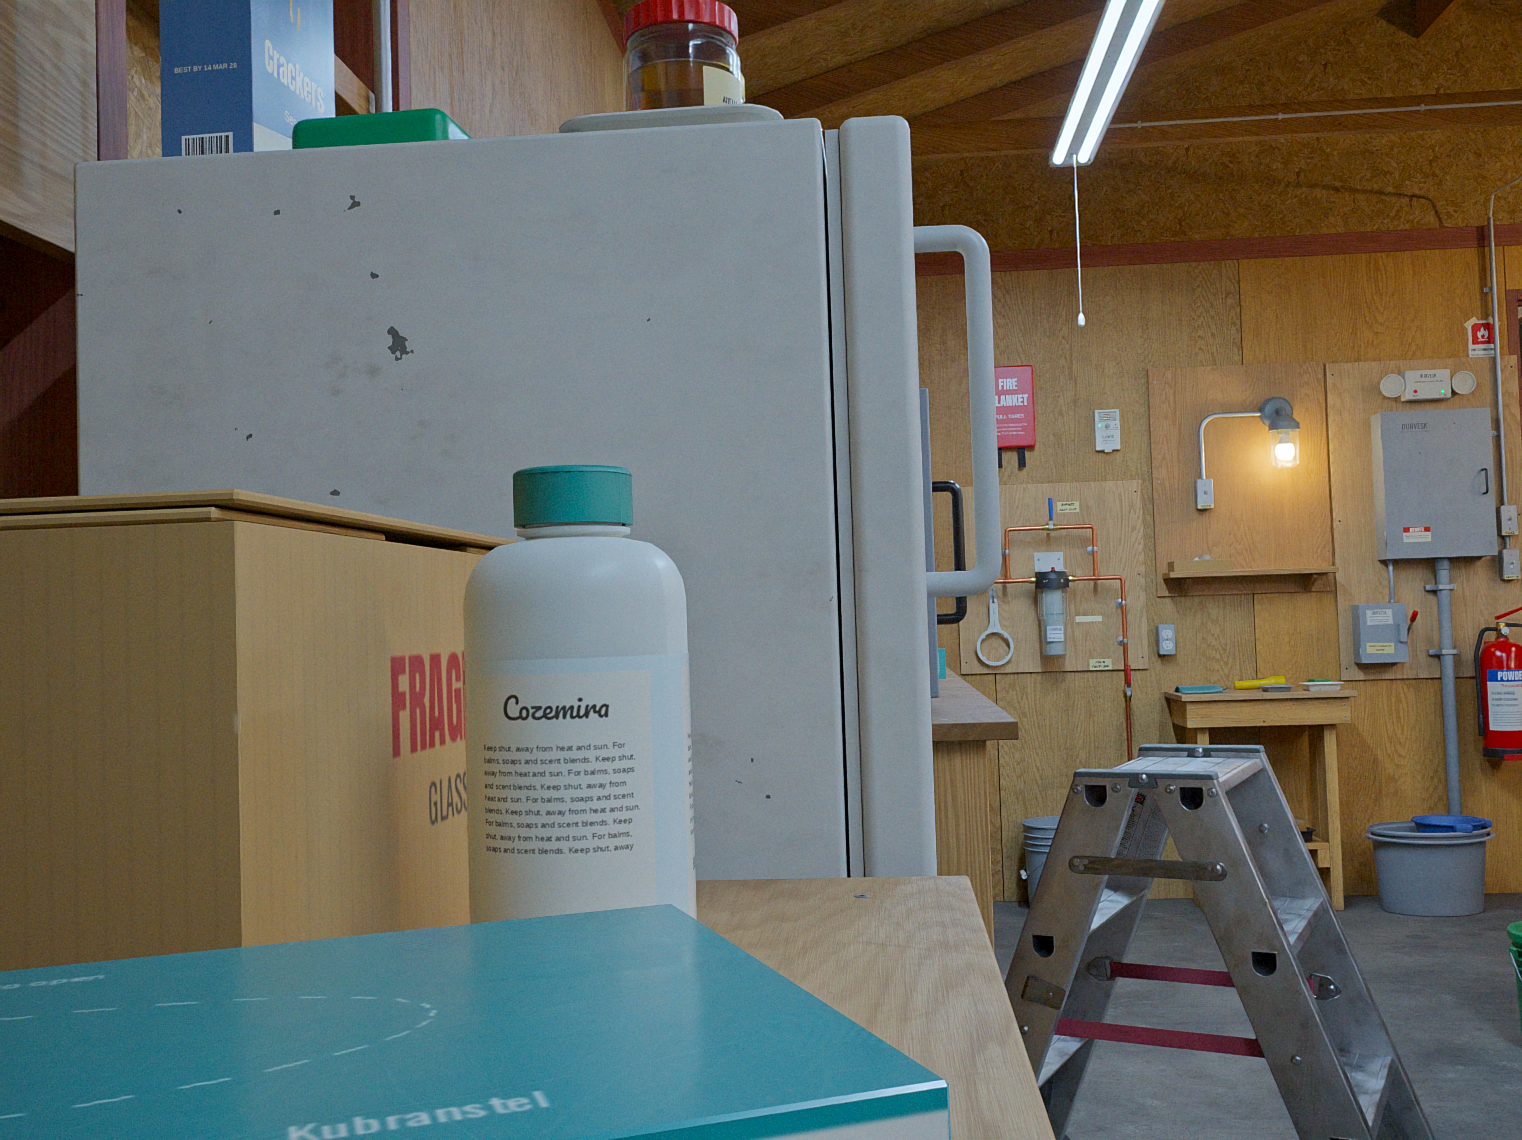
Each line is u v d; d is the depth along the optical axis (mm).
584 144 759
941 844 1382
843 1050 188
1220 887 1967
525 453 755
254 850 354
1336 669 4890
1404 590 4870
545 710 377
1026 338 5016
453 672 505
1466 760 4845
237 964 249
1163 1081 3009
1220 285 4969
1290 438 4919
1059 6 3920
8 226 853
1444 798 4847
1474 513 4763
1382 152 5028
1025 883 4948
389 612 448
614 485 402
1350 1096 1884
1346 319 4930
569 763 377
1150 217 5085
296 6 891
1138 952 4153
